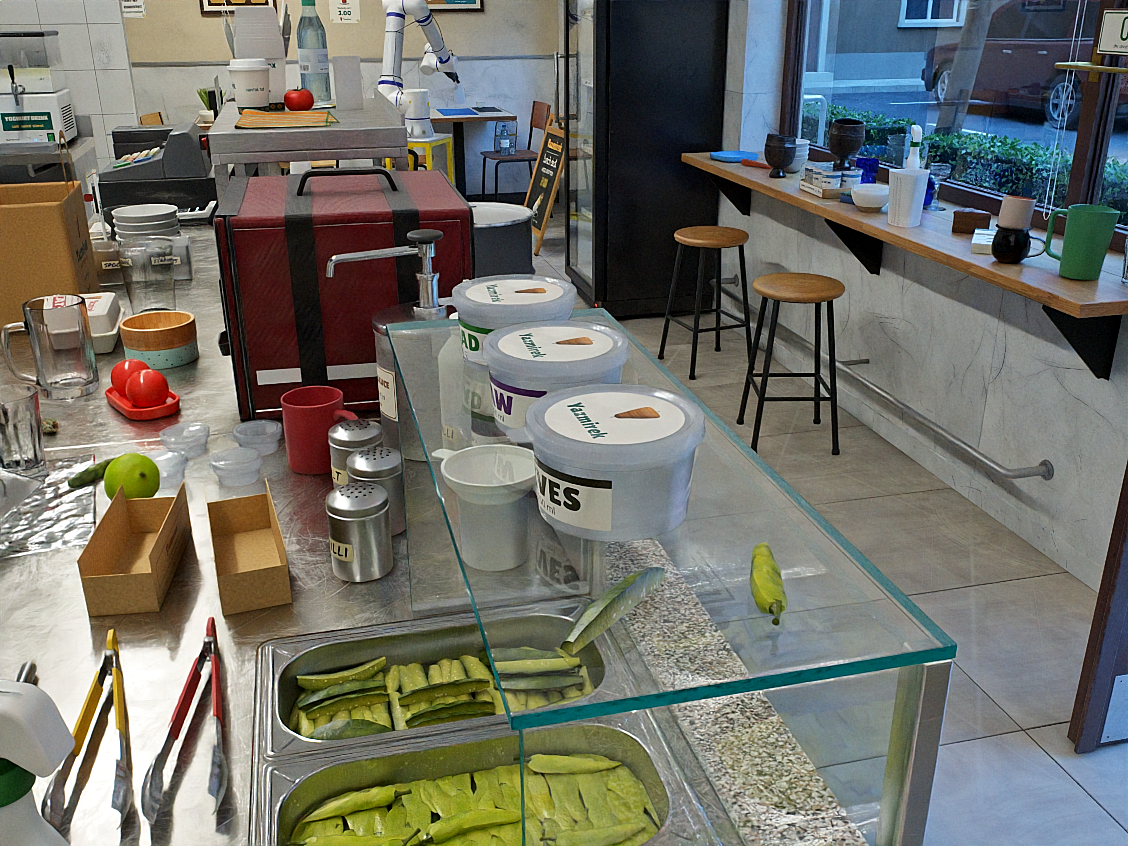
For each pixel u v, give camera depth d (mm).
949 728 2279
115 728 857
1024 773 2144
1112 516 2722
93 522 1258
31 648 1013
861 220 3296
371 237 1494
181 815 803
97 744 881
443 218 1507
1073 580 2855
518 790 866
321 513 1277
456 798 857
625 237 5026
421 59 7611
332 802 843
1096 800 2072
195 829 789
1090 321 2611
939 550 3014
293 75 7450
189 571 1148
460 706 962
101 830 789
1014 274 2638
